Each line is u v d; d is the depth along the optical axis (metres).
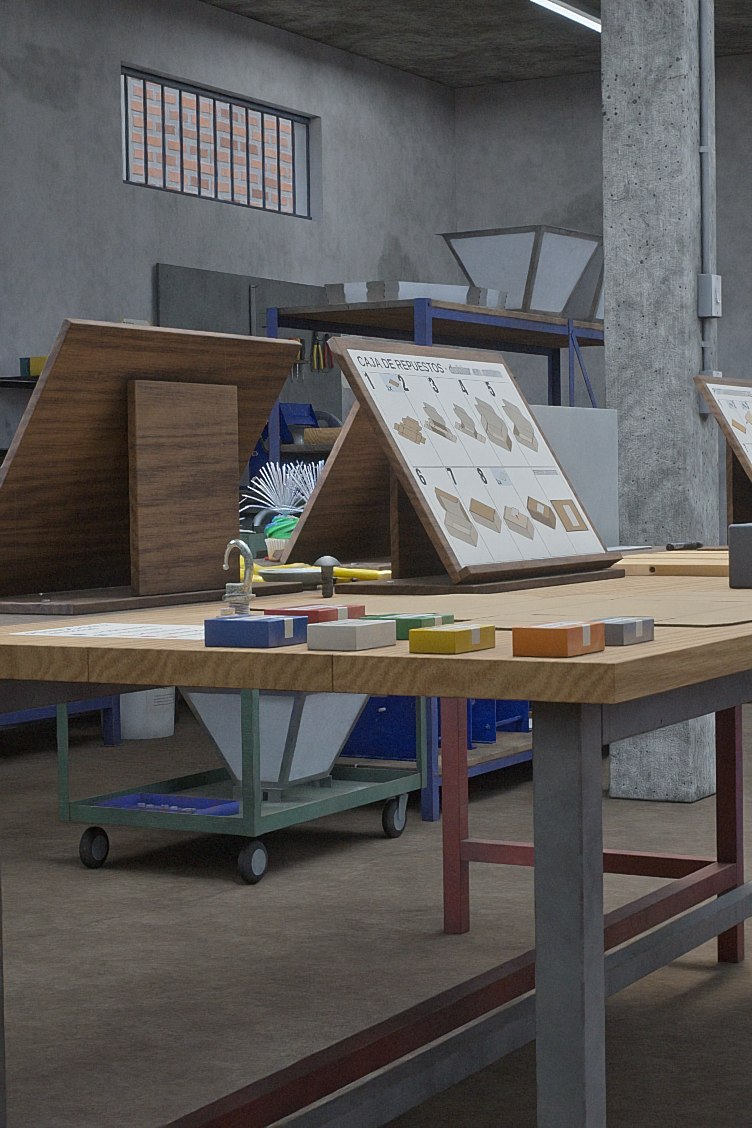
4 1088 1.862
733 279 10.380
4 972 3.925
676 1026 3.464
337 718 5.269
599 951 1.564
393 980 3.814
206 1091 3.134
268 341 2.438
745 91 10.312
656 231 5.801
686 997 3.656
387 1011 3.591
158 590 2.269
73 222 8.237
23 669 1.748
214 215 9.106
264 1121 2.464
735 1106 3.018
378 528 3.235
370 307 5.631
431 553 2.634
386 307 5.608
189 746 7.281
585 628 1.557
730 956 3.909
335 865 4.971
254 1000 3.682
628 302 5.850
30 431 2.154
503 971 3.063
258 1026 3.505
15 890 4.724
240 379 2.431
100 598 2.221
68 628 1.928
